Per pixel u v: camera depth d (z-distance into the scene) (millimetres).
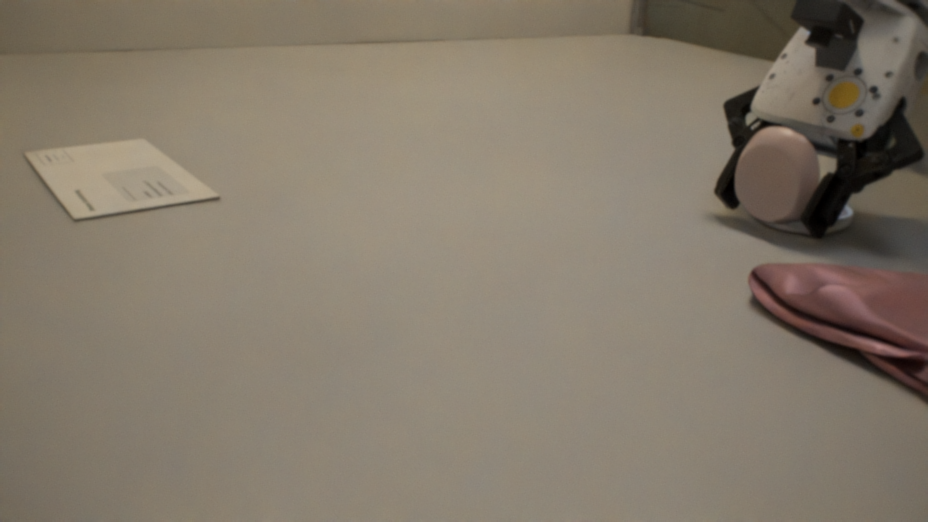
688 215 664
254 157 796
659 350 452
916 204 704
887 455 366
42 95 1044
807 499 336
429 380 417
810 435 379
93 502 325
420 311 490
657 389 414
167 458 352
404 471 348
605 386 415
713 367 436
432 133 902
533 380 419
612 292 522
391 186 719
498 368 430
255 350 442
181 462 350
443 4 1584
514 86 1172
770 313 498
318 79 1189
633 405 399
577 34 1715
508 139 884
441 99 1075
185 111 976
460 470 349
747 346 458
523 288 524
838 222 626
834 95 603
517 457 358
